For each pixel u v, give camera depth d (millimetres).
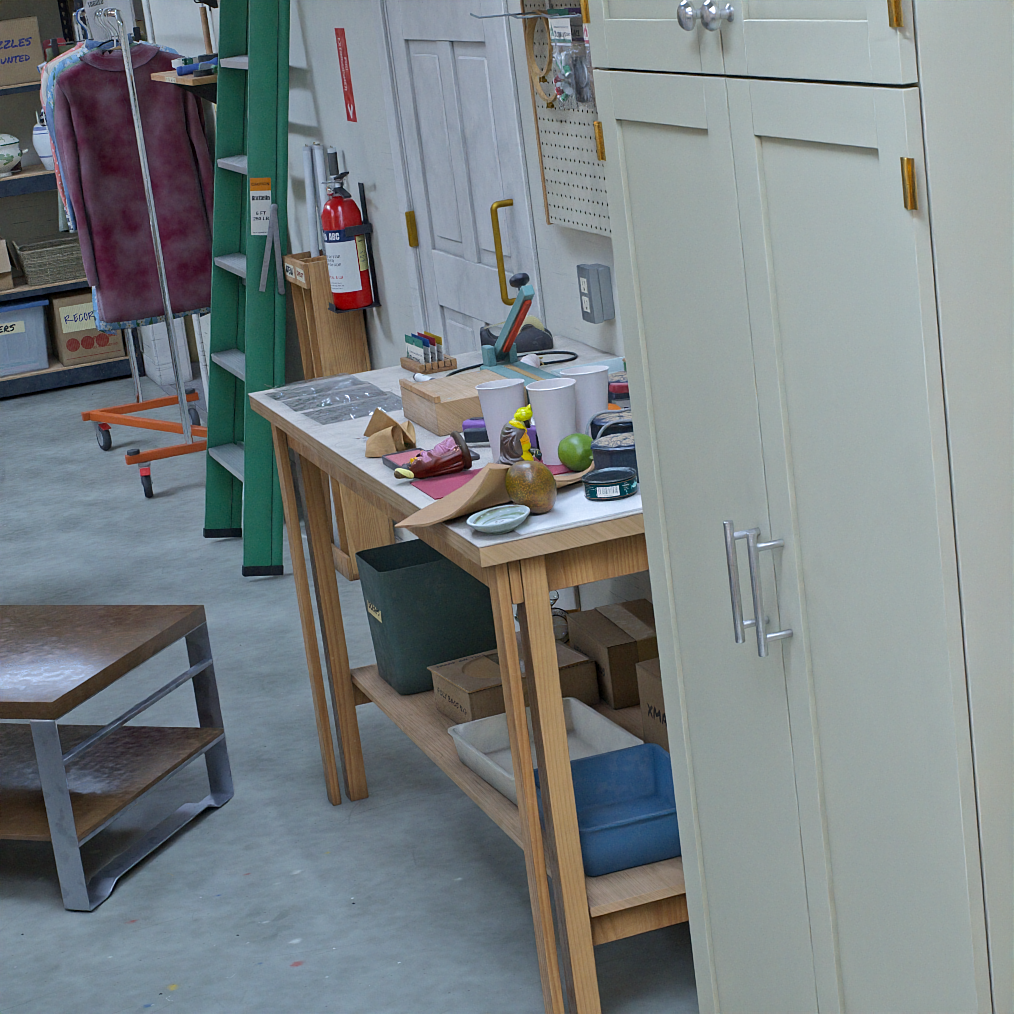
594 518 3522
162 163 7963
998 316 2314
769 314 2622
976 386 2321
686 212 2810
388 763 5216
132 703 5863
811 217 2491
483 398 3919
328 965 4239
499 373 4399
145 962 4350
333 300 6401
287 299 7484
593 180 4572
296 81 6815
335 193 6324
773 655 2804
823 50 2372
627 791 4078
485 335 4892
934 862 2517
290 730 5515
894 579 2474
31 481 8541
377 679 4908
